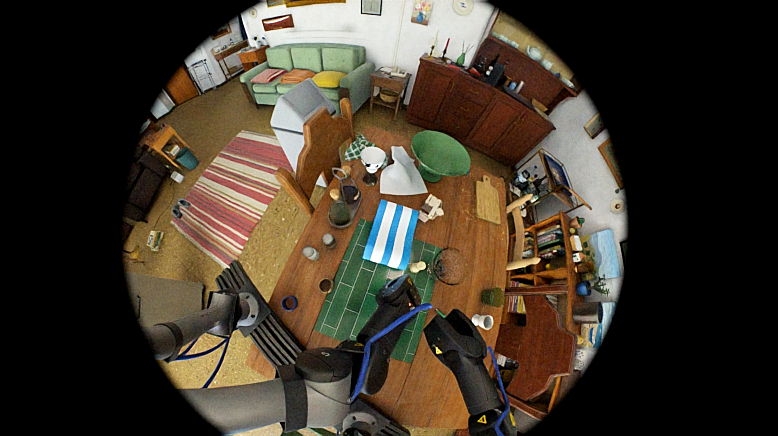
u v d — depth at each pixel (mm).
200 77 1848
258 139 1667
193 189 1337
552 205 1154
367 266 519
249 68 1730
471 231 606
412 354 429
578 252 752
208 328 199
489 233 612
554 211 1118
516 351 410
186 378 678
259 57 1513
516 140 1499
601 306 451
